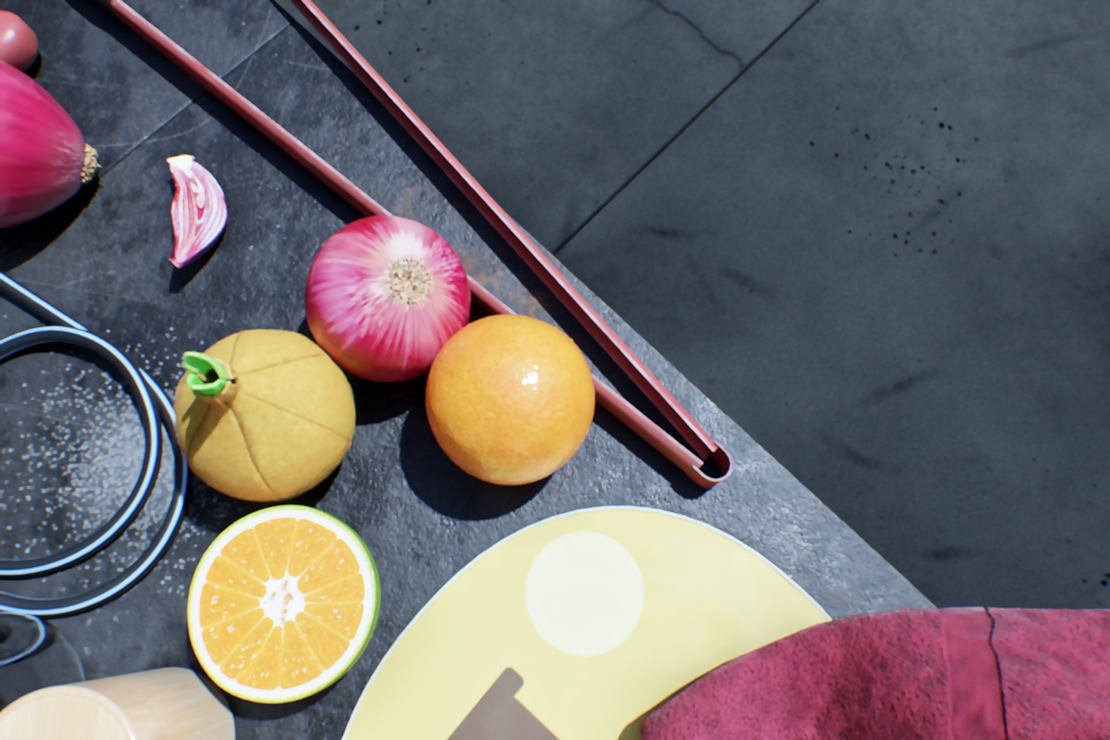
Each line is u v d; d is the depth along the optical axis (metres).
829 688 0.328
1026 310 1.258
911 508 1.173
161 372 0.389
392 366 0.342
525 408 0.315
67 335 0.379
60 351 0.392
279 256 0.406
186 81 0.433
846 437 1.200
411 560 0.367
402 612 0.361
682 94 1.356
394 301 0.330
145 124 0.426
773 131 1.339
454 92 1.352
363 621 0.324
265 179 0.418
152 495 0.374
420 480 0.377
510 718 0.347
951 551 1.157
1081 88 1.368
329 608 0.325
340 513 0.372
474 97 1.349
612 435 0.384
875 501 1.175
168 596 0.362
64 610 0.352
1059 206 1.307
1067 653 0.301
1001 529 1.166
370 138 0.425
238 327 0.396
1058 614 0.319
